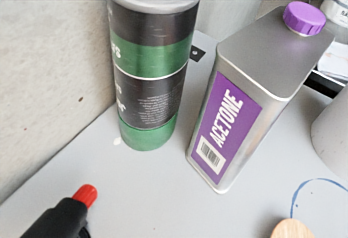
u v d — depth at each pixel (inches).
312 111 13.73
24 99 6.79
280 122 12.57
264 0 47.28
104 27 8.53
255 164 10.44
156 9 5.17
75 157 8.98
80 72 8.43
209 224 8.34
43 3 6.04
